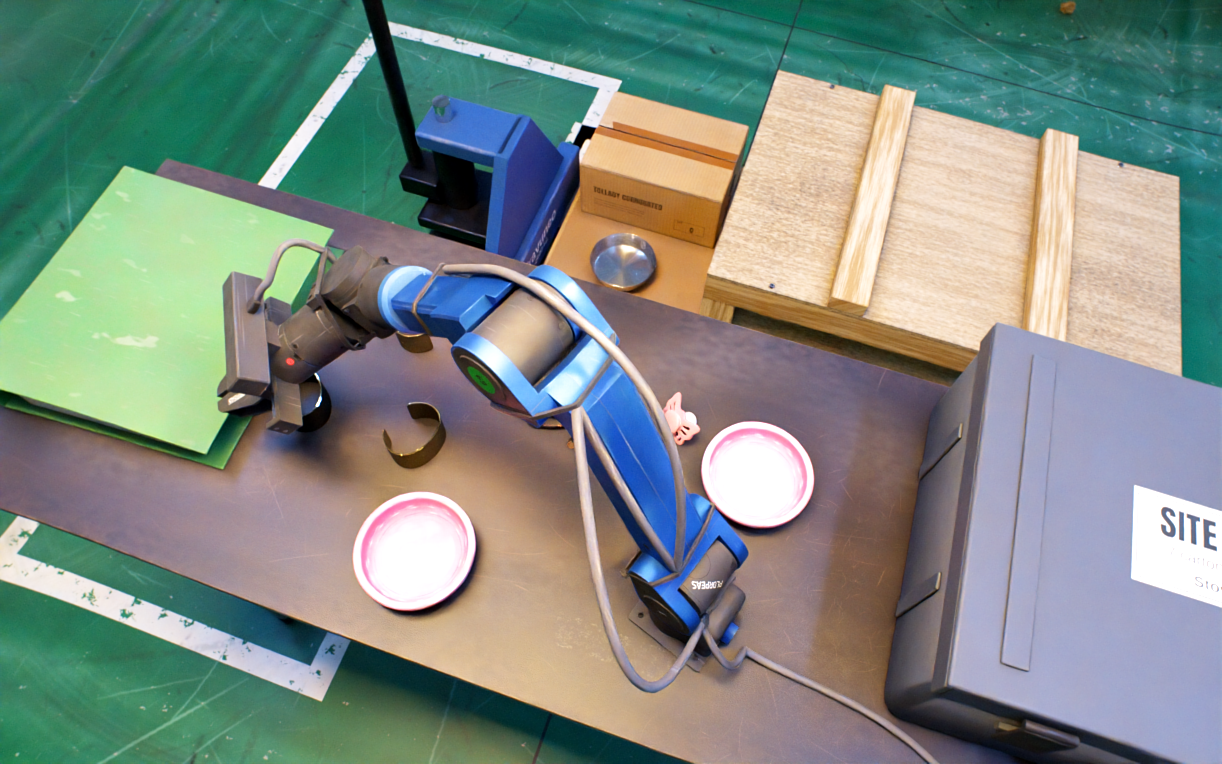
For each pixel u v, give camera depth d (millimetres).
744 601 832
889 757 771
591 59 2322
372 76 2259
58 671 1491
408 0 2420
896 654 787
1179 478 719
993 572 673
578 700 786
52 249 1944
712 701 790
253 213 987
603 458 556
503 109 2215
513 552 852
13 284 1892
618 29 2388
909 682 724
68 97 2185
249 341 732
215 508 864
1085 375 767
